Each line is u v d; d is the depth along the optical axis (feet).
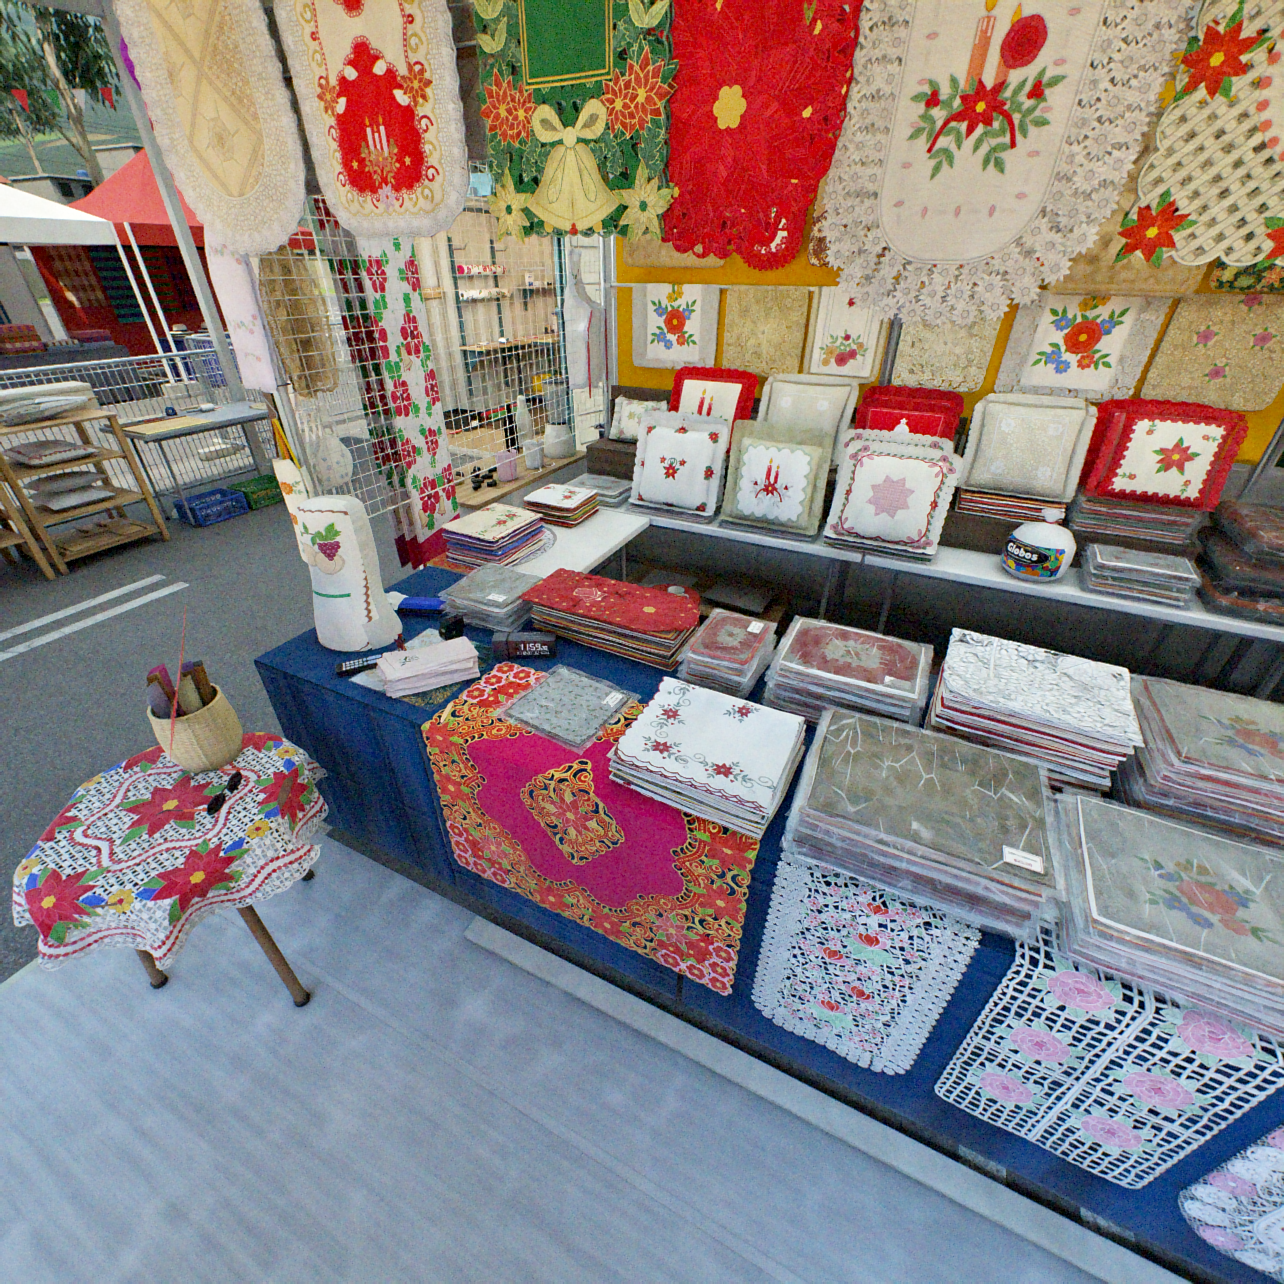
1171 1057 3.290
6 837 7.128
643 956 5.389
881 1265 4.103
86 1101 4.883
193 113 4.226
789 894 4.060
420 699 5.462
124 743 8.528
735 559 12.639
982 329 8.160
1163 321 7.336
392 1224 4.267
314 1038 5.288
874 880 3.842
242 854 4.485
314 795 5.382
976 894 3.566
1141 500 7.345
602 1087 4.983
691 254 9.150
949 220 2.830
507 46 3.302
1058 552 7.226
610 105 3.192
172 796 4.905
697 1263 4.107
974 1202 4.331
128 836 4.562
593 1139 4.686
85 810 4.771
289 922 6.216
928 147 2.737
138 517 16.068
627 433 10.566
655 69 3.025
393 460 7.724
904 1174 4.514
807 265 8.834
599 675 5.798
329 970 5.796
